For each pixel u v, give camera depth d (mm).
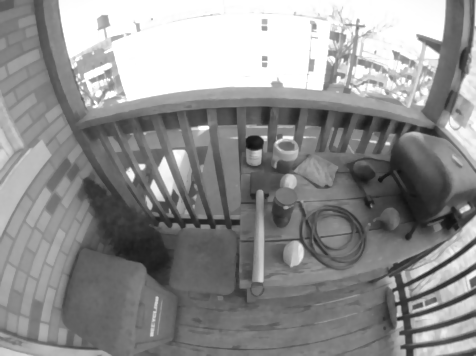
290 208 424
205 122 737
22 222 351
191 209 1139
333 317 839
